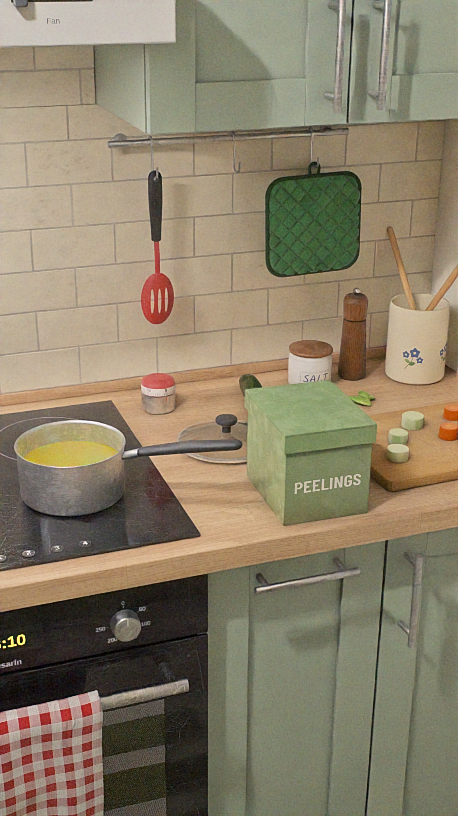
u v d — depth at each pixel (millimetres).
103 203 1939
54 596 1494
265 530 1606
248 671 1726
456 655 1870
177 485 1734
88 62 1837
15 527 1596
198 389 2095
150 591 1563
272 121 1646
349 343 2114
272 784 1838
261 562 1592
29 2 1326
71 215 1929
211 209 2012
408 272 2208
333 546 1626
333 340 2209
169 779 1712
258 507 1670
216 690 1708
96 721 1530
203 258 2044
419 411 1957
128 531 1588
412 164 2118
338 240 2052
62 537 1571
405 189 2133
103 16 1361
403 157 2105
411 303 2136
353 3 1622
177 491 1715
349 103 1678
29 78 1815
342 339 2125
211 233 2031
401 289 2218
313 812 1898
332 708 1818
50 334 1999
